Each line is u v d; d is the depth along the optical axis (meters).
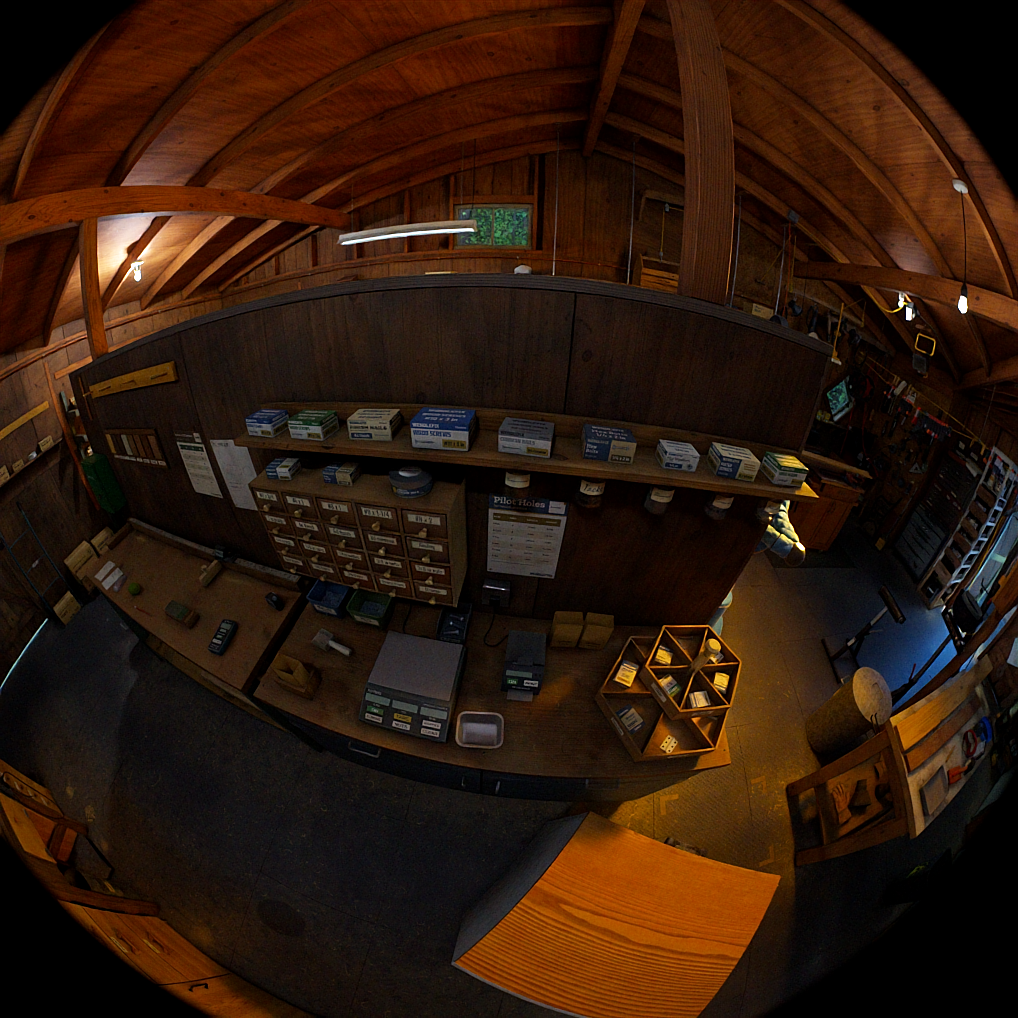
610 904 0.378
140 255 1.286
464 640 1.035
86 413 1.052
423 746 0.748
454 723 0.815
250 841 0.751
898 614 1.020
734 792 1.002
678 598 1.003
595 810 1.098
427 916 0.624
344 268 3.078
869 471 2.728
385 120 1.306
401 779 1.243
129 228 0.996
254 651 0.945
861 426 2.841
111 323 1.825
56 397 1.361
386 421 0.698
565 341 0.659
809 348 0.539
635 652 0.960
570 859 0.523
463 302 0.646
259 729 1.320
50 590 1.304
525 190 2.540
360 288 0.651
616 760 0.699
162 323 2.542
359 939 0.450
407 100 1.195
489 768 0.702
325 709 0.805
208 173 1.008
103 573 1.046
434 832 1.017
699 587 0.965
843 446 3.070
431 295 0.646
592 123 1.513
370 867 0.812
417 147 1.845
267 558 1.255
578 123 1.767
